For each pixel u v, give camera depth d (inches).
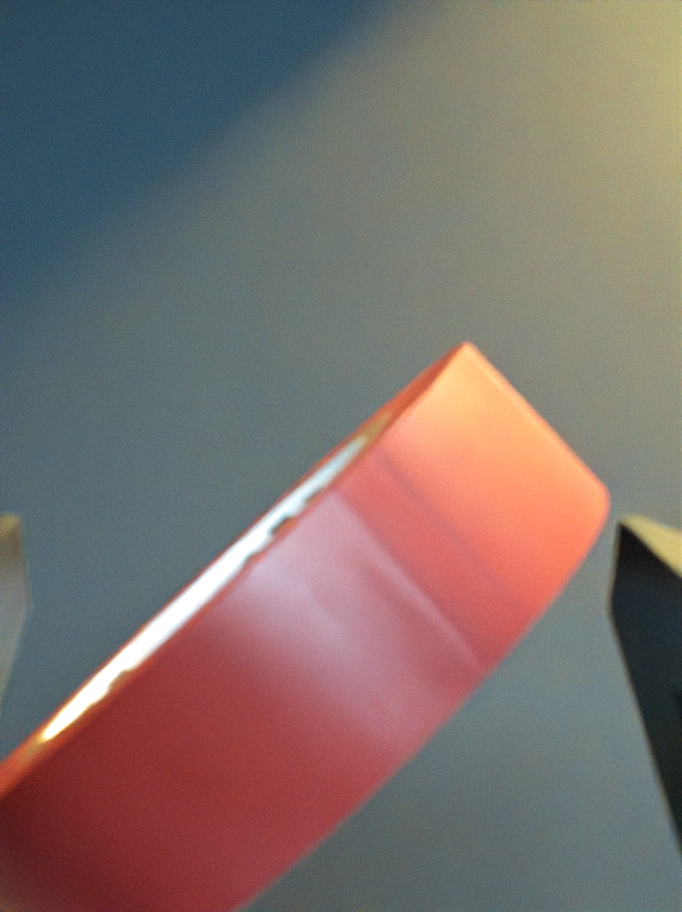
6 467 11.68
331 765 4.79
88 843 4.96
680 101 13.18
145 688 4.77
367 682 4.81
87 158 12.98
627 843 10.36
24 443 11.77
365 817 10.46
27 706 10.84
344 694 4.79
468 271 12.43
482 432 5.30
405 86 13.29
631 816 10.45
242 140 13.04
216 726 4.78
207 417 11.86
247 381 11.99
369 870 10.30
